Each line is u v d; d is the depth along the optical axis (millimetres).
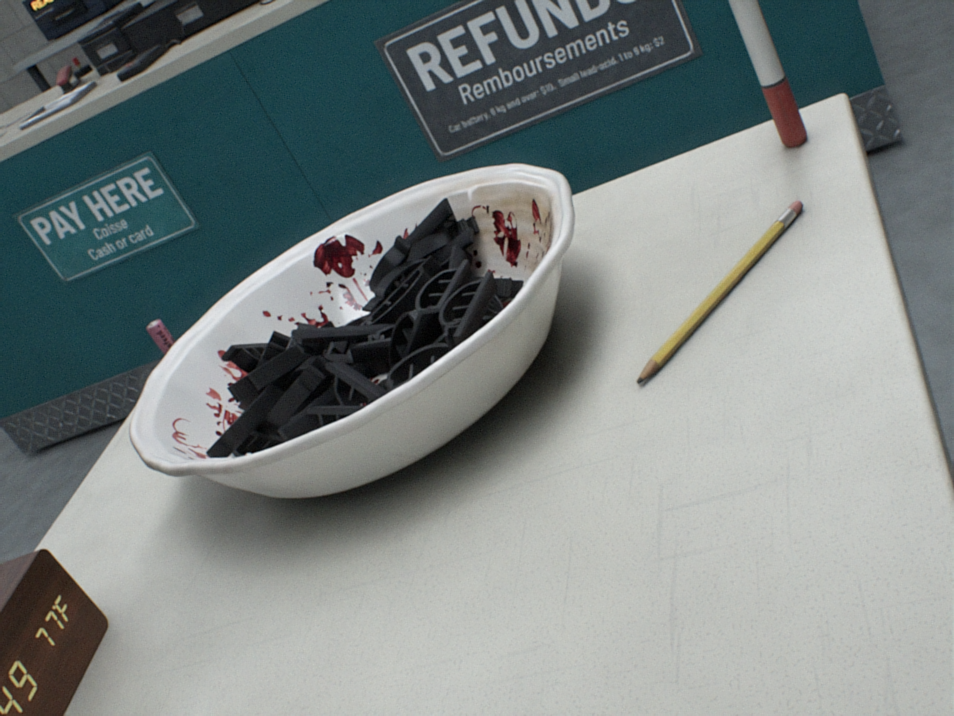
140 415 740
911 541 451
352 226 867
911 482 477
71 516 851
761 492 516
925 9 3290
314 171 2972
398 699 515
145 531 773
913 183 2521
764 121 2707
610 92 2725
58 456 3599
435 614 553
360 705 524
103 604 717
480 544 583
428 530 615
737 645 449
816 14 2553
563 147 2825
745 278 677
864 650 419
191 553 717
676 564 503
